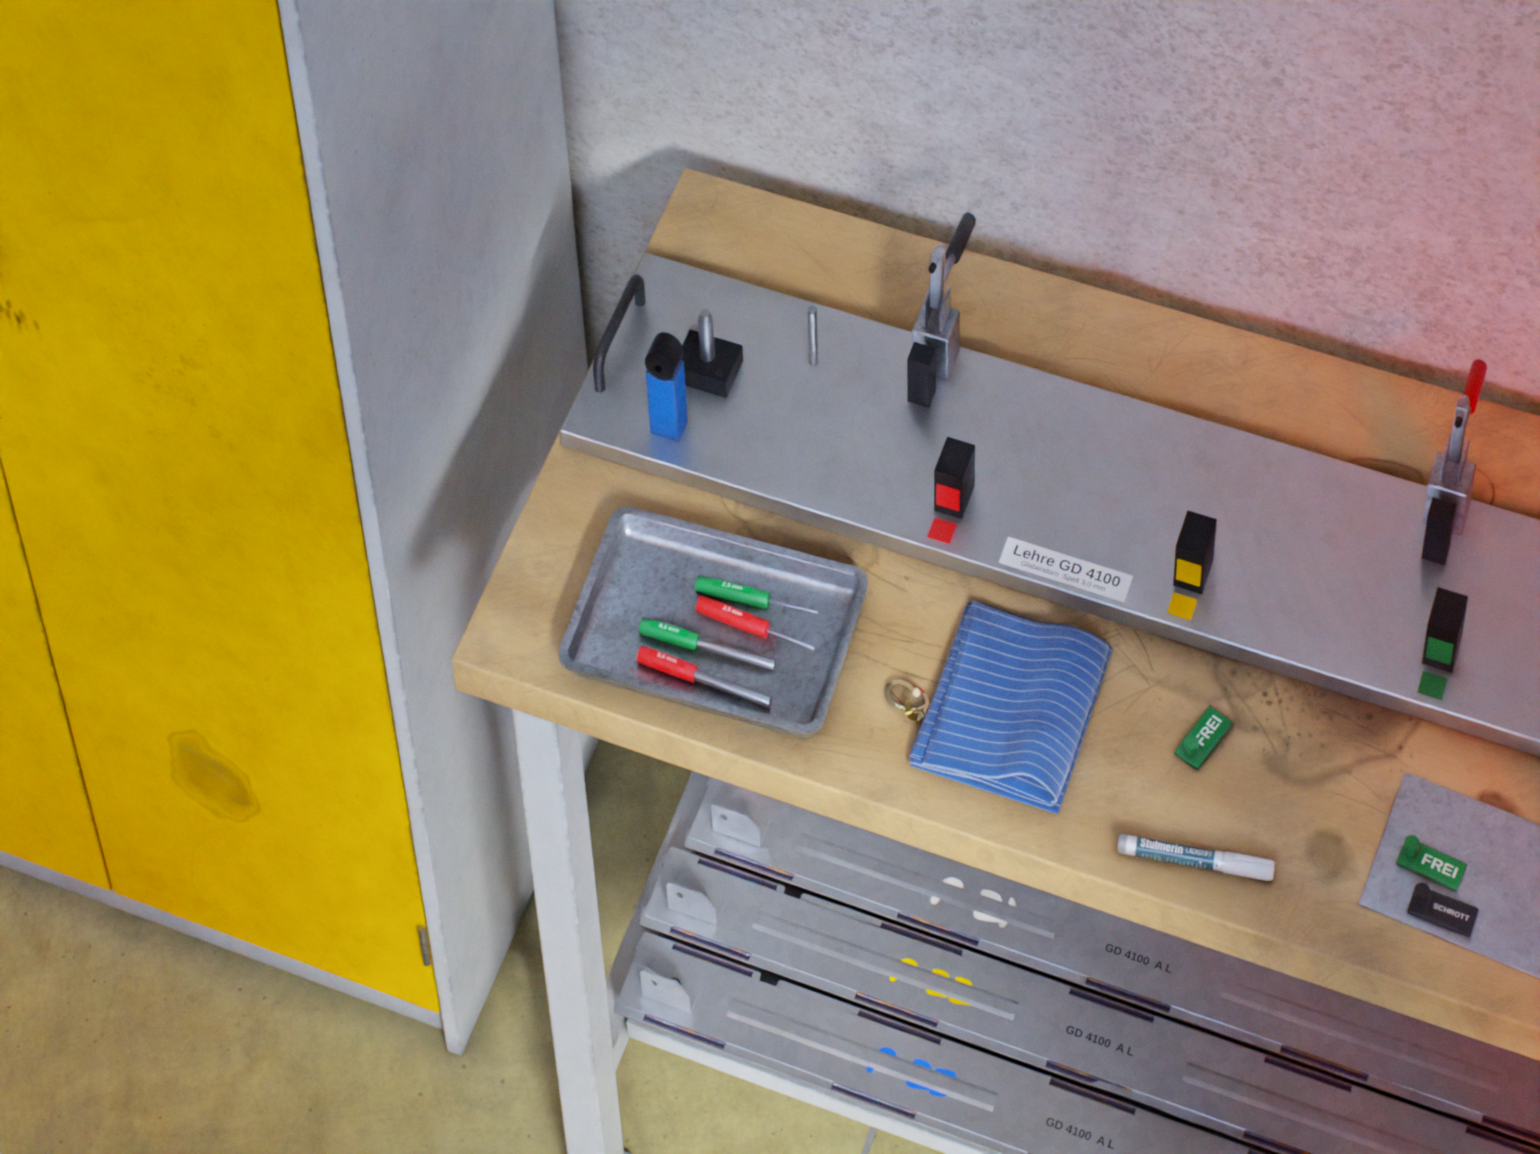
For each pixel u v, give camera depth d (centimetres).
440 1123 399.7
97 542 365.5
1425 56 324.5
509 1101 401.0
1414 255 340.9
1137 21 335.6
